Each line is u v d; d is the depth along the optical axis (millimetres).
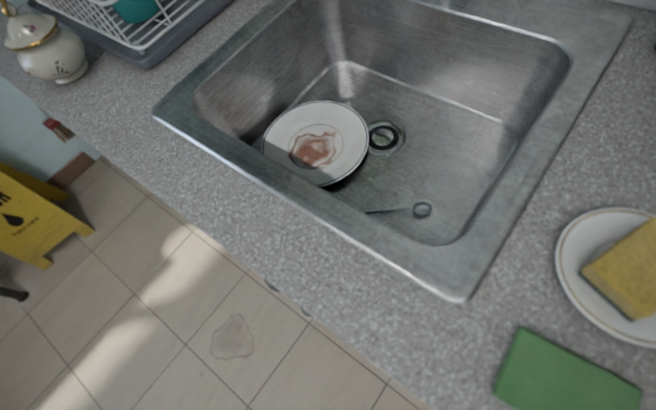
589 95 436
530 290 344
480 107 651
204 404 1180
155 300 1382
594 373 295
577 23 496
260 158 467
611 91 437
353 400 1121
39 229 1434
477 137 636
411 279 364
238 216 433
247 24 607
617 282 300
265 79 655
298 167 656
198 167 479
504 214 380
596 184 384
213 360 1242
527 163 405
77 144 1682
